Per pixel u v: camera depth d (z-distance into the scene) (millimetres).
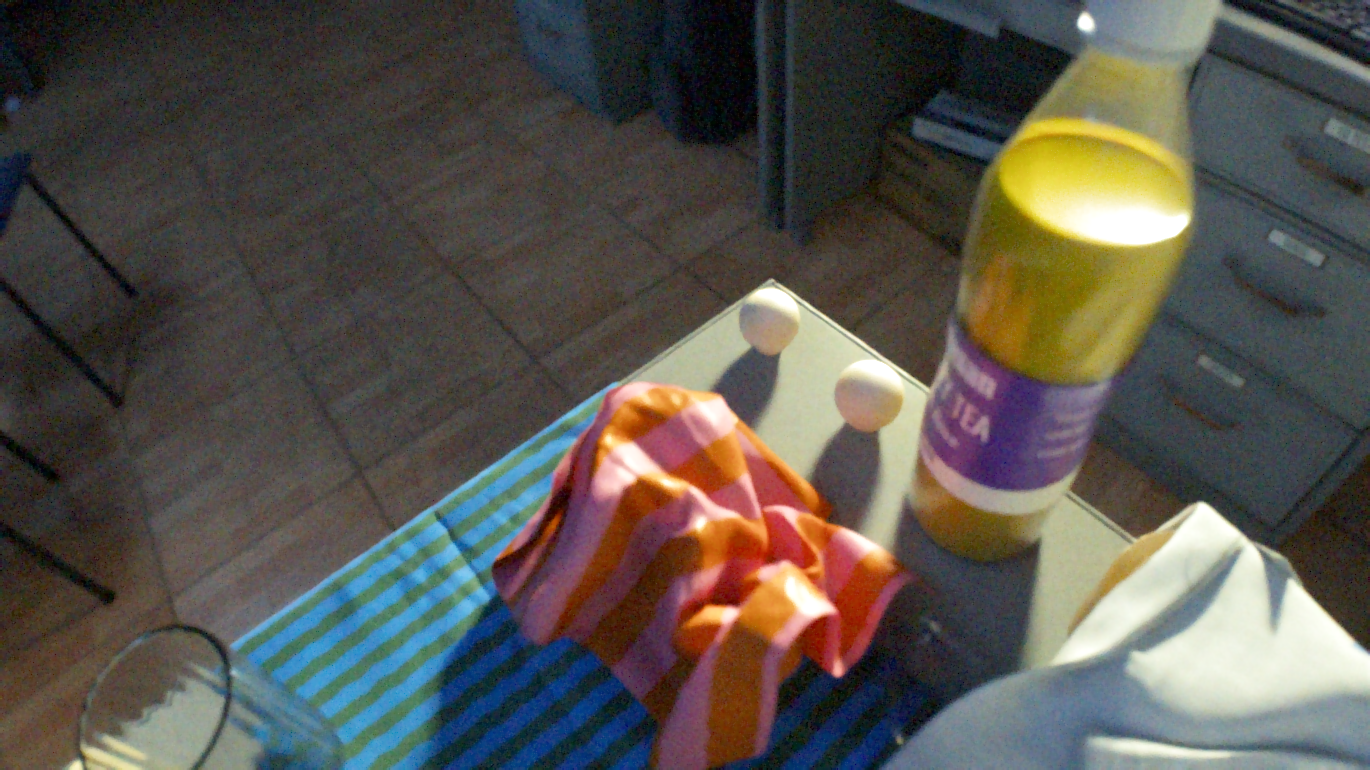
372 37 2683
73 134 2490
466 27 2642
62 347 1380
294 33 2817
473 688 332
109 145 2377
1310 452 891
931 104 1533
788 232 1699
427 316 1616
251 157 2176
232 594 1197
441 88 2334
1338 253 747
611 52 1913
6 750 1012
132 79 2753
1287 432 907
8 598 1210
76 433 1476
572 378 1457
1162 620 275
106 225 2023
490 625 352
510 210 1851
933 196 1567
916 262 1594
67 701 1075
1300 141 724
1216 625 269
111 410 1513
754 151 1931
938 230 1603
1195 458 1056
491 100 2245
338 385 1500
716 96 1842
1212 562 281
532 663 338
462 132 2132
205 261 1840
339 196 1972
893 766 283
